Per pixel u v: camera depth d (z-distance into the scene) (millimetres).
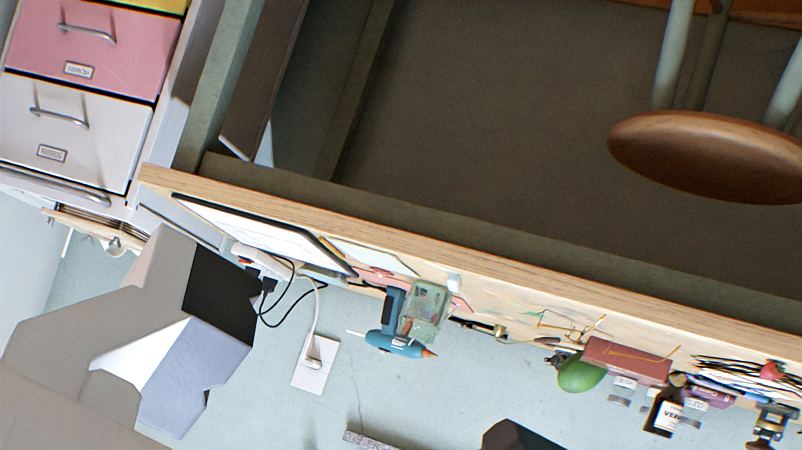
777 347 1231
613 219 1953
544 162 2011
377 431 2122
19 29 1879
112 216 1791
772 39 1857
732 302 1296
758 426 1700
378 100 2157
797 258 1823
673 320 1280
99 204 1803
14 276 2333
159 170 1592
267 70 2040
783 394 1357
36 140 1851
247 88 1995
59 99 1835
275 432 2214
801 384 1332
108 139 1789
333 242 1523
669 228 1912
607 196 1960
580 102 1989
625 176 1948
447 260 1400
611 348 1565
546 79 2018
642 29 1949
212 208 1565
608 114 1967
